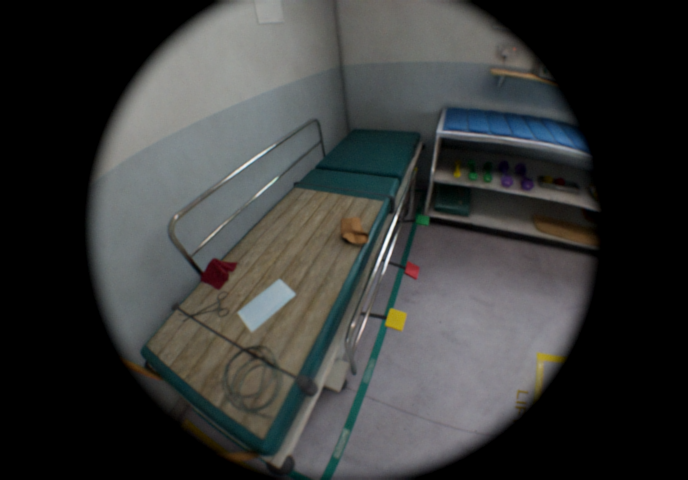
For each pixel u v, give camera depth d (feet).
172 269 2.815
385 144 5.156
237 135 3.374
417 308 4.257
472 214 5.463
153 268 2.570
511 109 4.825
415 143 5.107
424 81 5.261
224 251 3.598
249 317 2.279
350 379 3.473
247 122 3.491
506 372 3.191
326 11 4.605
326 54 5.041
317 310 2.276
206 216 3.173
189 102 2.567
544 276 4.342
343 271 2.604
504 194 5.919
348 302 2.503
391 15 4.566
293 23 3.814
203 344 2.095
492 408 2.851
